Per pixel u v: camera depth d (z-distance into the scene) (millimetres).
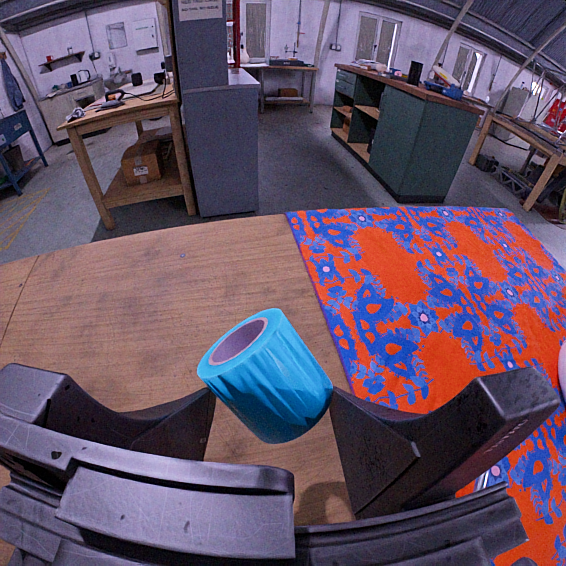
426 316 320
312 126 3328
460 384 259
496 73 3843
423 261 388
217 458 211
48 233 1724
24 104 2446
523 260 415
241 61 3259
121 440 51
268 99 3652
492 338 299
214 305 321
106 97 1139
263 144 2773
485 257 408
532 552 126
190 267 359
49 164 2742
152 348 278
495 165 2820
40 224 1810
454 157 1789
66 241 1657
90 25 2289
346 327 307
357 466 91
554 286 373
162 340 286
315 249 391
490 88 4107
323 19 2806
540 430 211
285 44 3331
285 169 2361
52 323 285
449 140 1657
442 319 318
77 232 1725
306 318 315
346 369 273
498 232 468
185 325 300
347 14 2995
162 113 1252
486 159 2839
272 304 326
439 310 327
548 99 4278
